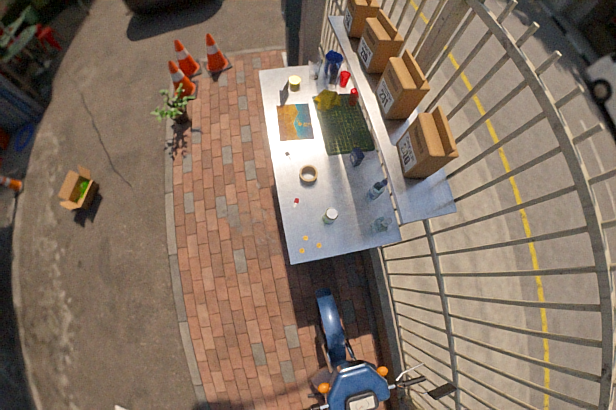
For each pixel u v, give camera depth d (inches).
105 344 65.15
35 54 93.40
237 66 96.13
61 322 63.86
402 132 34.81
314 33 62.77
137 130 85.04
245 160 85.83
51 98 85.58
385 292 70.19
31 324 60.60
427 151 26.11
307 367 71.64
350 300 77.98
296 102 53.44
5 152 75.51
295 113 52.55
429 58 30.85
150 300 71.39
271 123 51.56
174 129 86.41
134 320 69.00
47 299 64.80
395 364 65.25
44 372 56.60
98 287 69.69
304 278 78.37
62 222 72.93
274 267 78.27
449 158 26.13
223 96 91.68
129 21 101.99
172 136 85.64
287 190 48.32
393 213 49.25
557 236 17.49
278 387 69.18
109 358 64.10
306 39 64.67
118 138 83.52
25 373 53.90
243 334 72.39
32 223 70.62
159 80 91.68
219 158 85.18
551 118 15.61
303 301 77.19
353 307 77.60
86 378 60.27
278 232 81.01
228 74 94.67
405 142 31.05
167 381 65.38
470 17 20.56
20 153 76.69
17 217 69.82
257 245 79.40
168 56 95.54
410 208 32.02
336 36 39.36
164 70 93.24
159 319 70.30
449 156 25.73
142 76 91.75
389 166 33.18
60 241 71.13
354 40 39.11
